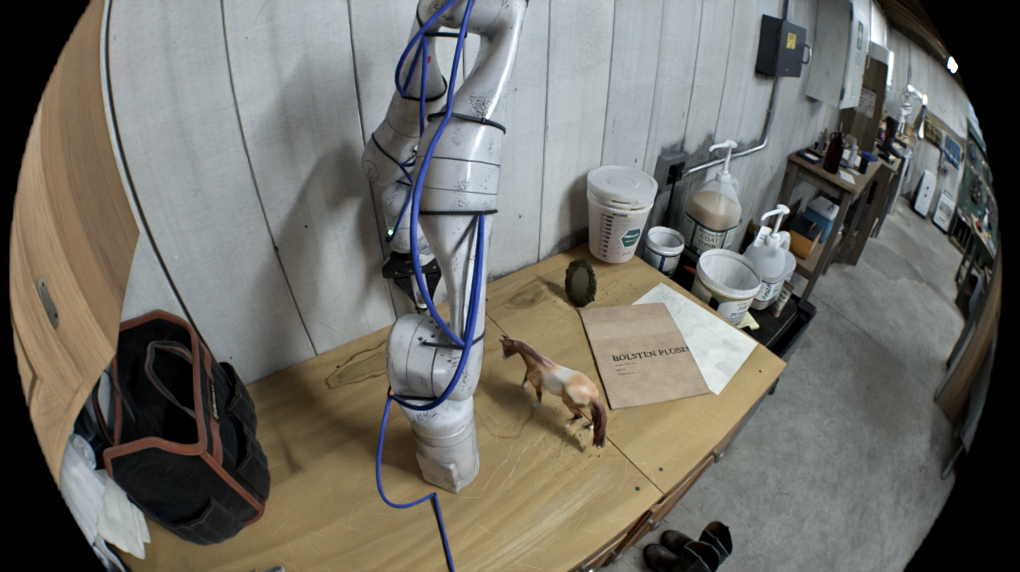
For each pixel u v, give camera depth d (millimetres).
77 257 264
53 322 210
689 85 1121
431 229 429
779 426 1629
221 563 469
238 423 603
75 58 208
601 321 945
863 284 2443
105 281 334
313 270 762
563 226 1118
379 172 620
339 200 723
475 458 624
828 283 2457
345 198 728
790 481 1397
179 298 618
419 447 581
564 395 672
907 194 3834
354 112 654
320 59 571
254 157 590
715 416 736
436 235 427
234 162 572
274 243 688
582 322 950
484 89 411
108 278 345
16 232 126
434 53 467
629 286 1050
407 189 691
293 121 600
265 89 545
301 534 548
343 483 633
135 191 481
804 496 1323
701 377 808
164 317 573
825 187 1813
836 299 2320
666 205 1375
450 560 534
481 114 408
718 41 1094
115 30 315
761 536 1227
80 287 261
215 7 422
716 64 1146
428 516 598
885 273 2553
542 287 1047
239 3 443
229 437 559
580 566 611
